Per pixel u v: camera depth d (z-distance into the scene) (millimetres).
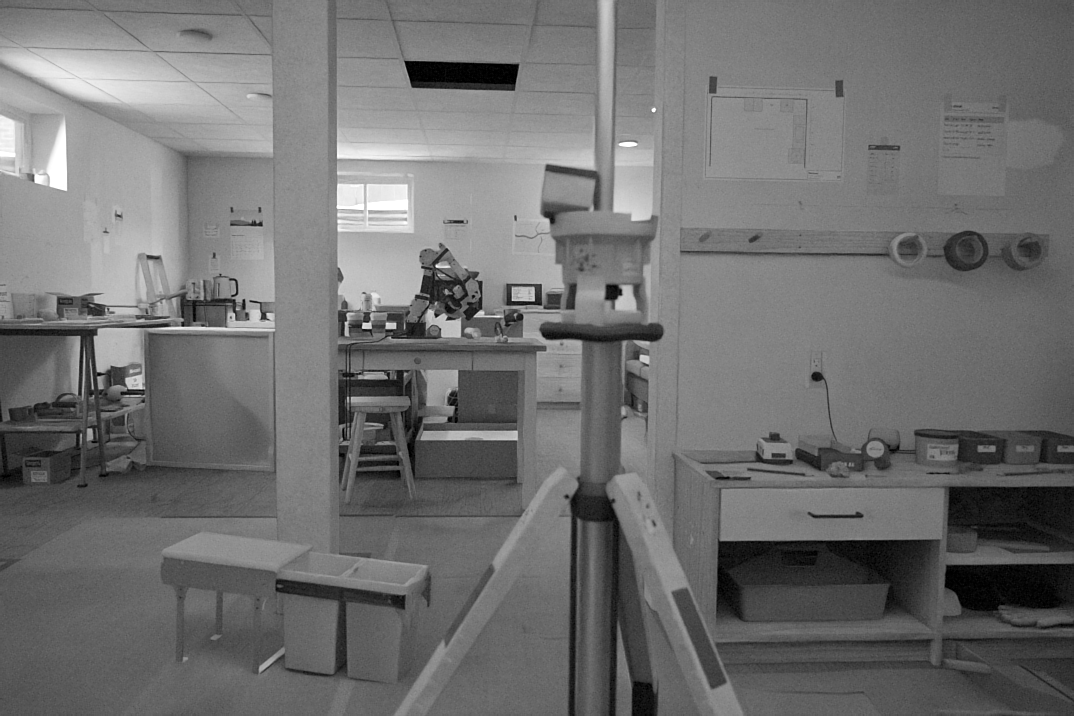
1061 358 2735
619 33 3901
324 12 2509
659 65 2641
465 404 5307
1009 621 2372
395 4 3548
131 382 6014
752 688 2160
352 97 5224
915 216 2671
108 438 5750
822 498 2243
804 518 2243
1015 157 2678
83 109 5553
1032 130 2676
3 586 2839
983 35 2645
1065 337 2731
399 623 2140
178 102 5418
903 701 2099
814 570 2486
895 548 2529
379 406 4037
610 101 1470
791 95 2617
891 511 2258
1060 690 2168
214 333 4731
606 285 1480
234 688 2126
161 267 6804
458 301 3983
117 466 4668
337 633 2188
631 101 5243
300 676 2197
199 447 4811
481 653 2351
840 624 2358
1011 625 2364
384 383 4582
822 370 2680
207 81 4873
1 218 4604
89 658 2289
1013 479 2284
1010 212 2690
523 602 2748
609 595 1525
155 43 4144
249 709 2019
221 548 2270
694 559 2414
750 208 2634
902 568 2487
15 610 2627
